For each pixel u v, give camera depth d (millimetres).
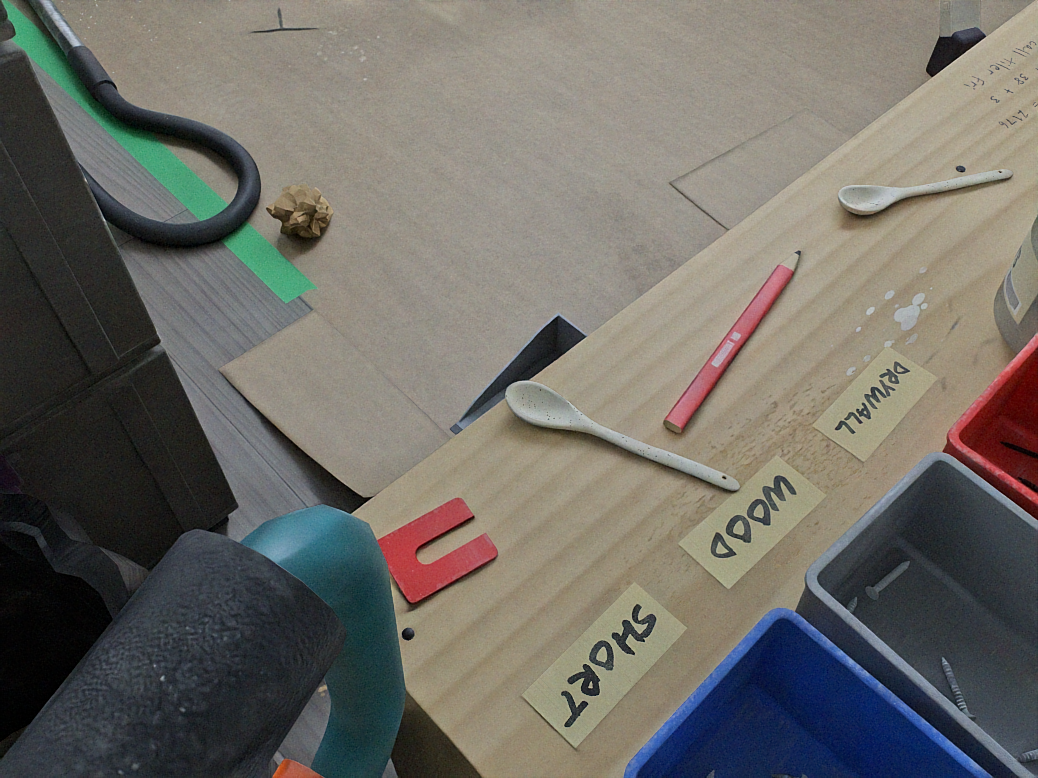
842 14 1684
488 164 1439
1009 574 469
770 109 1525
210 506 989
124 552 934
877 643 407
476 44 1617
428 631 486
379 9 1674
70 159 634
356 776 203
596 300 1281
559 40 1627
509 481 538
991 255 648
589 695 467
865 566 506
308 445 1121
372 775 205
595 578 504
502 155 1451
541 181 1418
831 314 615
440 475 540
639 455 546
